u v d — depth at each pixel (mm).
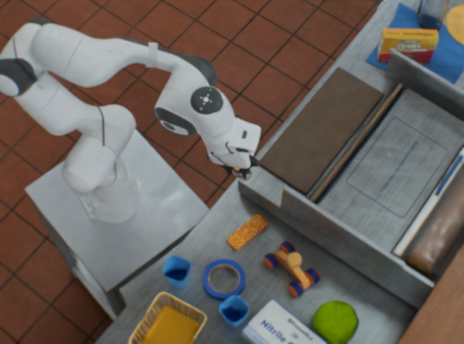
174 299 1998
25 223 3050
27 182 3146
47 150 3227
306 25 3603
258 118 3337
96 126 1940
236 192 2166
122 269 2164
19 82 1721
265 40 3552
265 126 3317
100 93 3382
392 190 2031
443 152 2094
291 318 1914
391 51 2353
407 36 2300
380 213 1996
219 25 3590
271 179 2095
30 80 1735
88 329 2831
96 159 1923
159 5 3644
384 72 2389
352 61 2303
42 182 2298
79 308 2874
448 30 2480
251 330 1894
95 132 1947
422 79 2173
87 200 2198
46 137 3260
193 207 2272
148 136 3277
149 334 1940
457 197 1951
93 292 2770
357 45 2439
